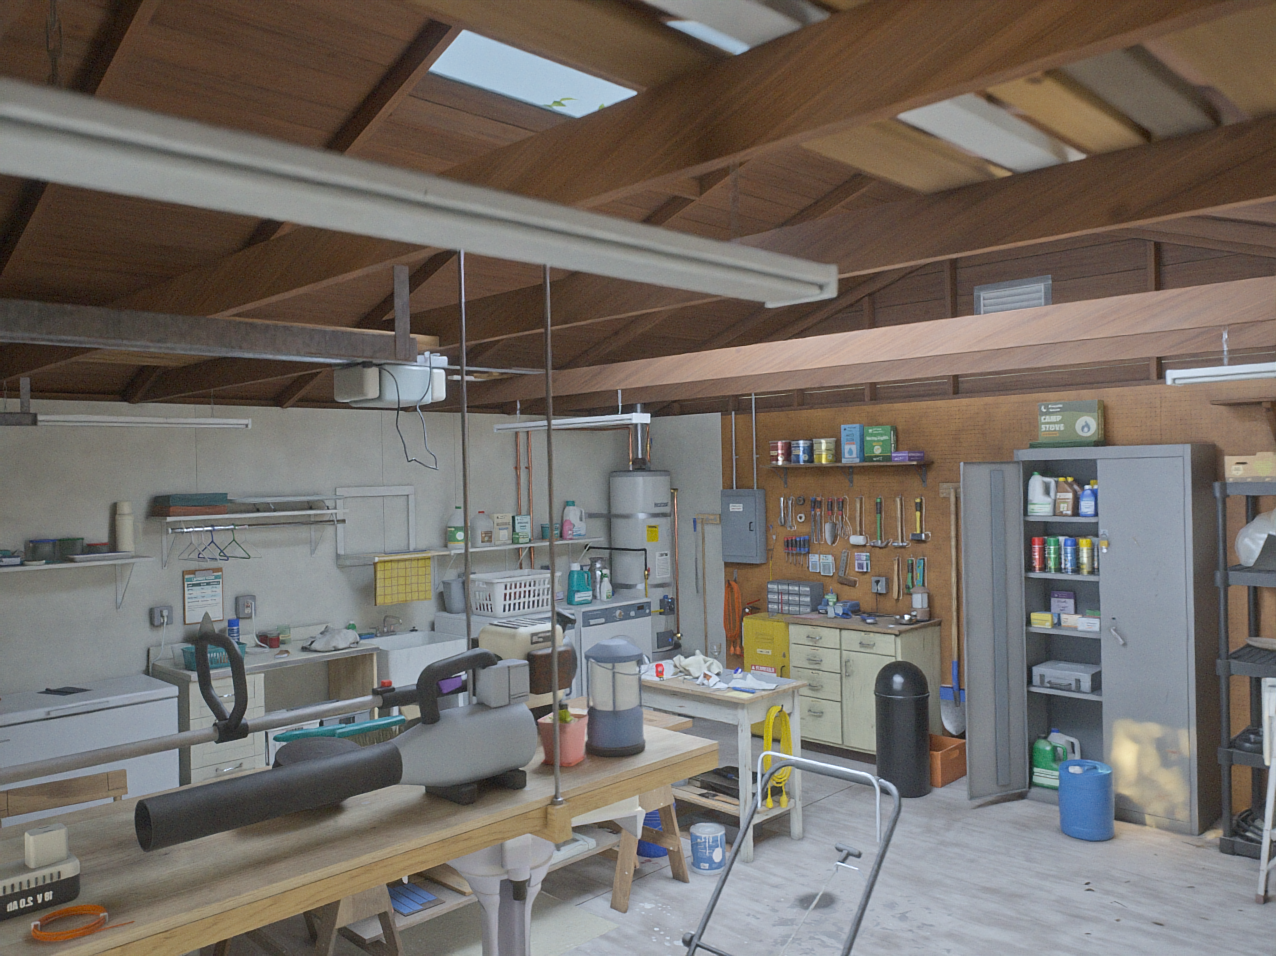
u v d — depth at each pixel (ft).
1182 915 13.659
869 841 16.607
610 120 5.240
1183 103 5.421
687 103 4.859
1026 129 6.043
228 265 8.596
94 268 14.230
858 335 14.191
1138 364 18.703
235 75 11.207
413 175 3.249
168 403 18.707
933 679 21.067
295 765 5.043
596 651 6.511
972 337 12.988
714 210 17.304
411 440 22.408
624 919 13.912
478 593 23.655
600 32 4.389
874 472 22.364
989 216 6.797
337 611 21.070
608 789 6.039
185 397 19.282
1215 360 17.795
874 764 20.872
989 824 17.269
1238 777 17.381
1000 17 3.750
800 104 4.393
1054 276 19.775
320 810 5.537
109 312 5.616
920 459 21.352
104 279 14.558
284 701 20.215
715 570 25.703
